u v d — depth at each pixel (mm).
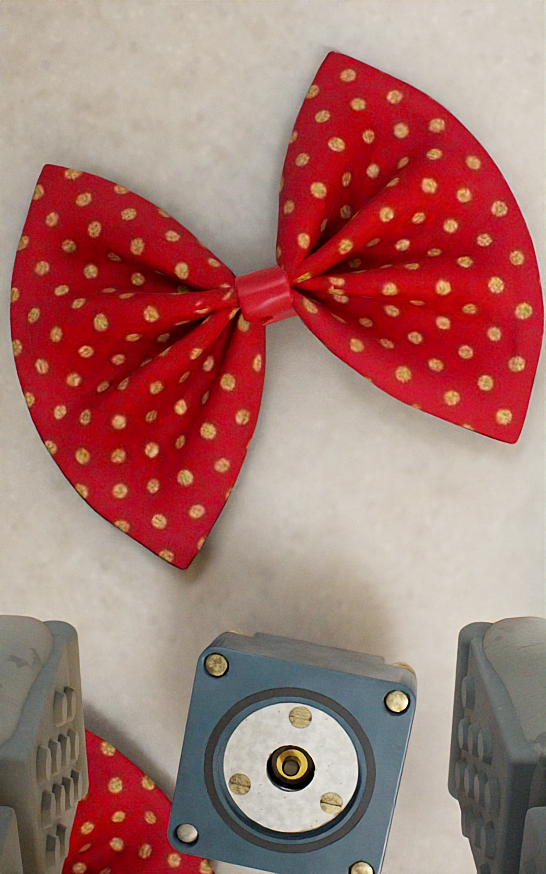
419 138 262
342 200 260
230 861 230
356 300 263
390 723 229
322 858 229
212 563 270
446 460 266
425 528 266
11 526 273
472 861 265
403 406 267
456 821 265
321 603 268
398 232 259
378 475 267
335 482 268
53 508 273
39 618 273
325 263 254
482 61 267
